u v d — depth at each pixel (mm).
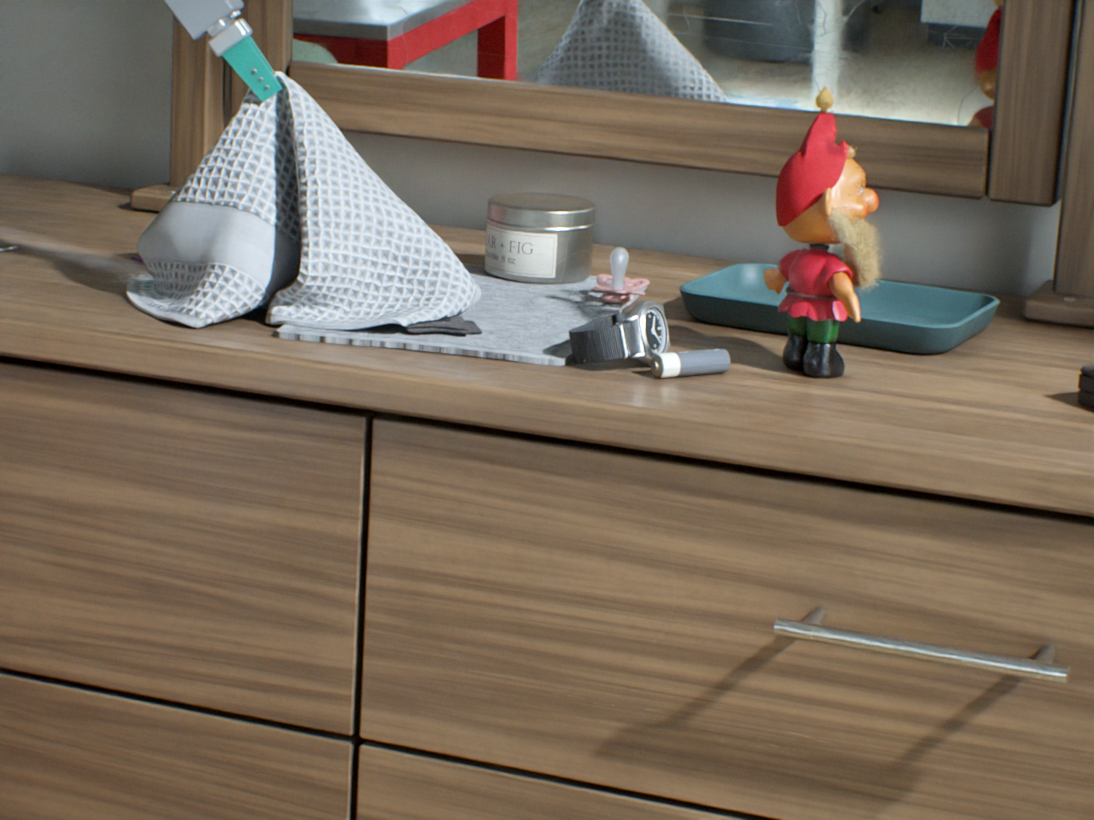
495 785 1516
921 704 1410
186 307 1567
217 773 1585
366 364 1492
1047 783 1393
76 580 1593
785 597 1426
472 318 1616
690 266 1858
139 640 1586
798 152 1511
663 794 1478
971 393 1505
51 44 2088
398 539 1506
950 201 1848
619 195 1938
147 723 1596
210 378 1518
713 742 1460
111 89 2076
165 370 1528
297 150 1585
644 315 1512
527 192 1788
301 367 1494
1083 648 1370
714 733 1458
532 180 1961
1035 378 1554
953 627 1394
